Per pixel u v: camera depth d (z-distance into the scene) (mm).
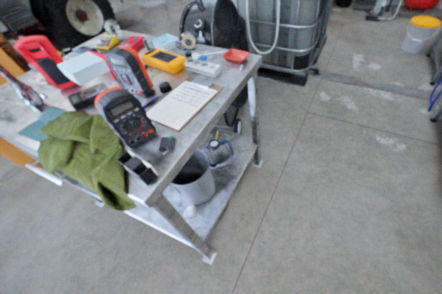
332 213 1261
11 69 1201
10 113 707
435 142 1568
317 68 2265
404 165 1453
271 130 1714
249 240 1184
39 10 2134
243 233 1209
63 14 2274
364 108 1835
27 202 1391
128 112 538
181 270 1103
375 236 1170
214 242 1185
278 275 1071
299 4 1573
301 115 1811
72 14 2422
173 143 597
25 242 1228
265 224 1236
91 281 1088
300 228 1214
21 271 1131
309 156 1534
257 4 1708
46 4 2143
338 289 1024
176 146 599
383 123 1712
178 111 689
